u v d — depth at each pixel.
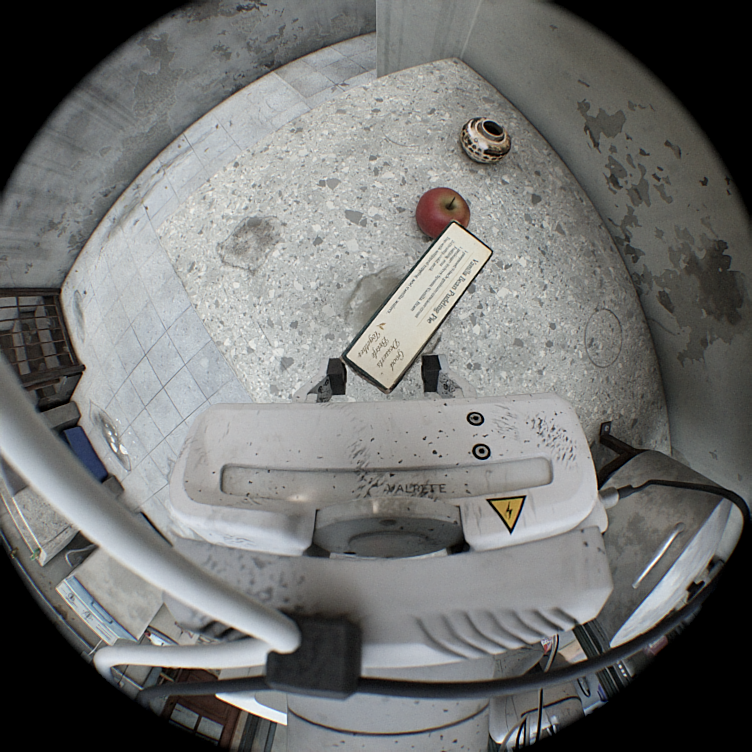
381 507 0.089
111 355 1.238
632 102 0.116
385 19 0.274
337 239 0.337
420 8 0.200
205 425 0.134
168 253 0.339
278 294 0.347
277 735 0.777
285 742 0.721
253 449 0.124
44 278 0.954
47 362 1.056
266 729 0.806
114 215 1.118
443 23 0.216
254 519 0.089
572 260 0.333
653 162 0.159
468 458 0.116
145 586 0.991
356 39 0.946
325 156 0.320
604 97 0.148
